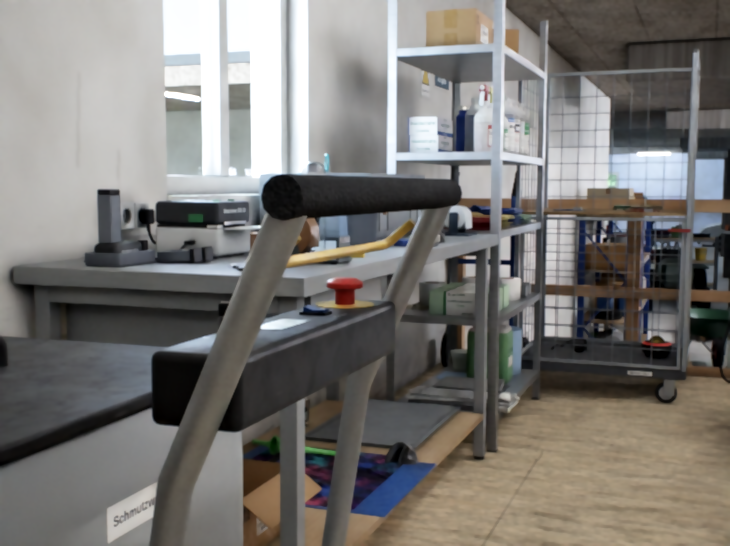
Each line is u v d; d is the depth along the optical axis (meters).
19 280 2.065
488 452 3.639
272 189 0.645
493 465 3.470
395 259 2.357
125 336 2.087
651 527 2.852
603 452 3.648
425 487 3.214
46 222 2.184
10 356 1.163
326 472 2.782
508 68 4.005
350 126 3.991
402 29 4.605
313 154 3.630
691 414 4.266
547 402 4.486
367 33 4.145
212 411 0.688
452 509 2.997
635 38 8.304
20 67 2.086
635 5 6.800
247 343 0.678
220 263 2.156
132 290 2.002
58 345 1.243
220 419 0.699
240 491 1.170
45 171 2.175
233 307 0.672
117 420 0.919
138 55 2.507
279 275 0.669
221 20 3.092
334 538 1.105
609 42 8.528
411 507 3.014
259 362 0.732
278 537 2.273
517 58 3.778
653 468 3.446
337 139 3.857
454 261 4.654
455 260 4.652
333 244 2.874
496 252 3.565
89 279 2.001
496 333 3.594
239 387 0.706
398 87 4.580
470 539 2.744
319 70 3.656
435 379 4.327
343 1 3.866
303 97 3.569
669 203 5.135
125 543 0.938
